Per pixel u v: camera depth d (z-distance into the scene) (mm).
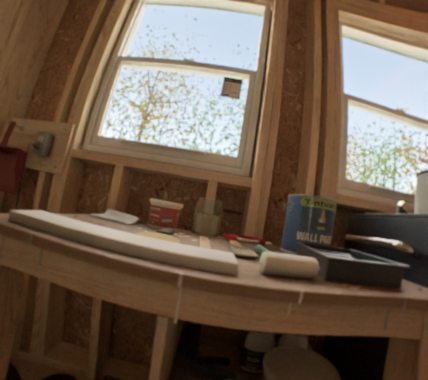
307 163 934
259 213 896
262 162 918
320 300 287
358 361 580
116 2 1013
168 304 315
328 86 958
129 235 391
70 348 921
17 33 908
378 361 510
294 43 1136
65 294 981
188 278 290
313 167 917
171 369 511
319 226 660
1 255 319
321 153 959
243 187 945
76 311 978
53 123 916
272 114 940
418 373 301
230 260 344
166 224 727
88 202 1038
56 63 1124
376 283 344
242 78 1068
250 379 513
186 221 1031
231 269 330
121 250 329
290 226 711
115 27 997
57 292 914
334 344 726
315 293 288
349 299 286
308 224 668
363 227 745
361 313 312
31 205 1034
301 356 463
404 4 1084
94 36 1019
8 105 968
